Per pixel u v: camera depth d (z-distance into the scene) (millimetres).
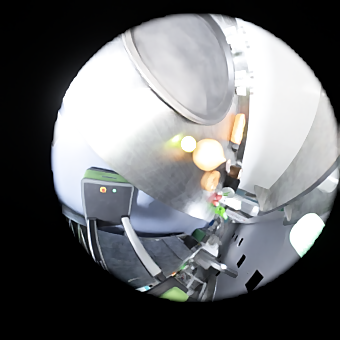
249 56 188
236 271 1257
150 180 121
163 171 138
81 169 372
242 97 353
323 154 108
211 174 302
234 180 641
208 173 290
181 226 2259
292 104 214
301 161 263
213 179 295
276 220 1534
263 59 164
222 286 892
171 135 131
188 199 234
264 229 1881
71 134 247
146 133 98
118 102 59
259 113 367
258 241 1712
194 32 65
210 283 1265
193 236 3460
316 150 152
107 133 61
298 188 232
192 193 242
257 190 735
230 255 2908
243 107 389
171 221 1739
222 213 584
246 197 1960
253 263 1029
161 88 72
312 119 168
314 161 159
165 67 77
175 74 92
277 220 1485
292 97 195
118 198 534
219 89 193
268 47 104
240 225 5576
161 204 1346
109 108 54
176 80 98
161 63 70
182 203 214
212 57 129
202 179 266
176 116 126
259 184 744
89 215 296
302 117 208
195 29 60
